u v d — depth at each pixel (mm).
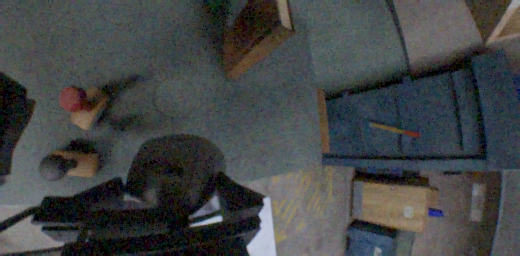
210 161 145
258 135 339
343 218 2515
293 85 430
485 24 98
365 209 2449
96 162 153
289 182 1702
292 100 420
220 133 287
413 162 722
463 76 505
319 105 1061
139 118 204
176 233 67
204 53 278
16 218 190
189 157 128
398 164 798
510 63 405
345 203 2577
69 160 118
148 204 101
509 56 357
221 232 70
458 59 549
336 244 2336
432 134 668
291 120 409
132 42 198
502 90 328
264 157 343
